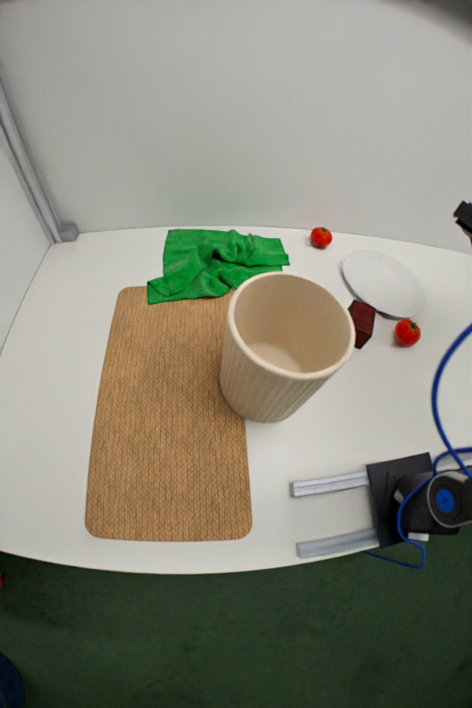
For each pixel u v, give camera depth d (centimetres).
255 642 67.0
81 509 32.2
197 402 41.6
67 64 29.2
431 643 60.0
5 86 28.2
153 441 38.1
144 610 71.6
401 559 82.0
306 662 62.0
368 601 73.9
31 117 35.9
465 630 60.0
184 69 33.8
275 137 46.3
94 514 31.9
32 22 20.6
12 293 47.4
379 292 56.9
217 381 43.7
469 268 67.6
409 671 54.4
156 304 51.3
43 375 42.5
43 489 32.9
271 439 39.4
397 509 30.5
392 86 34.2
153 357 45.3
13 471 33.6
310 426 40.6
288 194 58.6
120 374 43.3
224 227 65.8
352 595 75.8
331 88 36.5
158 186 55.1
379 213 62.3
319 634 68.1
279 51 31.2
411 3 19.3
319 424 40.8
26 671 49.2
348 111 40.2
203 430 39.4
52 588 71.0
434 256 68.1
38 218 53.5
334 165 51.4
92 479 34.4
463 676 46.7
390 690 50.7
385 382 45.2
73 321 48.7
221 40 29.6
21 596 66.7
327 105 39.6
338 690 54.0
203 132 45.0
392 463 35.1
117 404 40.6
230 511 33.6
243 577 80.5
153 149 47.2
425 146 44.2
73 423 38.7
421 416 41.8
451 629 61.8
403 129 41.7
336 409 42.2
